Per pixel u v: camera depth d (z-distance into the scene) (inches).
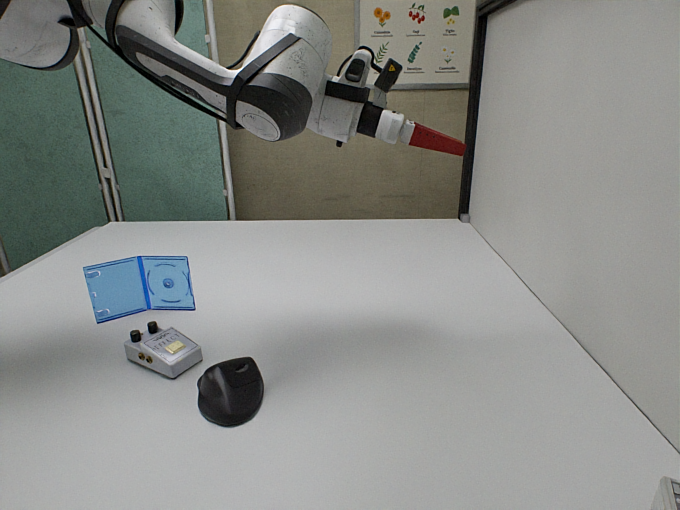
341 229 58.00
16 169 70.90
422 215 80.81
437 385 27.26
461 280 42.08
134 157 68.22
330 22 69.45
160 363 28.19
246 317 35.80
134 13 20.70
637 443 22.62
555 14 34.79
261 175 78.88
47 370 29.32
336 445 22.78
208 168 65.41
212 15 56.97
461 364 29.30
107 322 35.35
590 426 23.79
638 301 25.03
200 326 34.53
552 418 24.41
